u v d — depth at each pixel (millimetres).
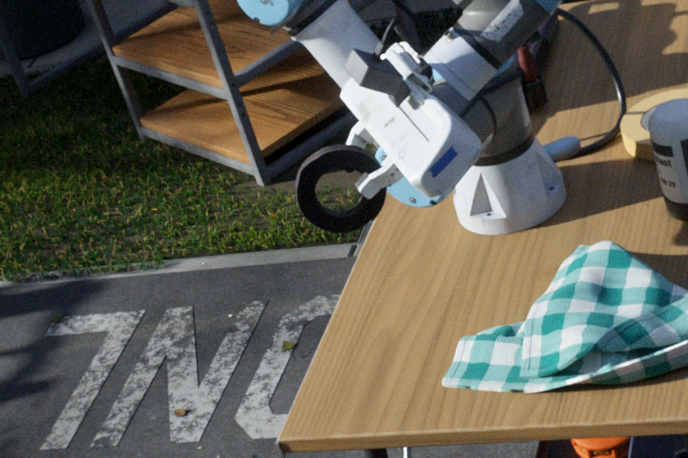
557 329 1877
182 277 3764
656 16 2466
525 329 1900
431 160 1768
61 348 3660
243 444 3224
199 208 3977
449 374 1906
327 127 4087
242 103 3901
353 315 2056
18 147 4500
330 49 1954
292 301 3573
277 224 3808
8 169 4402
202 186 4069
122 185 4162
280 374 3372
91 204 4133
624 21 2480
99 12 4160
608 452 2533
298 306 3552
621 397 1804
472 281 2049
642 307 1878
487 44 1810
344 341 2018
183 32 4158
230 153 4038
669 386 1798
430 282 2070
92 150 4355
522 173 2092
